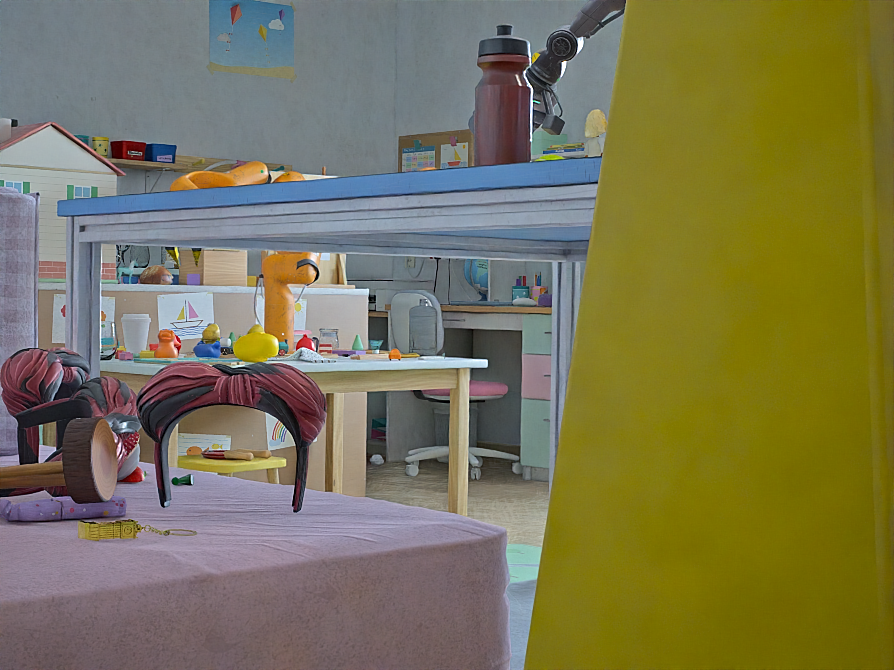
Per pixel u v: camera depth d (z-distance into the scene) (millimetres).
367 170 7891
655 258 690
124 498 1427
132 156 6768
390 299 7406
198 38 7168
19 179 4546
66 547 1232
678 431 676
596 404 701
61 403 1645
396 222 1689
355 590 1294
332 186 1760
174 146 6909
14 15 6532
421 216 1658
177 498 1559
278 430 5190
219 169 7245
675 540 672
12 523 1378
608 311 702
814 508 636
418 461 6909
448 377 4748
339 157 7762
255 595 1222
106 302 4726
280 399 1436
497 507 5647
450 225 1621
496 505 5701
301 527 1371
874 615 617
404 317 6597
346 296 5378
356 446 5426
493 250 2805
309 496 1585
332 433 5229
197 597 1185
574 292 2939
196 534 1312
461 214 1610
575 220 1484
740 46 675
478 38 7548
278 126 7497
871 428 625
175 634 1172
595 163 1450
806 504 638
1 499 1406
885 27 661
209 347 4378
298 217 1843
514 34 7365
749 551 651
